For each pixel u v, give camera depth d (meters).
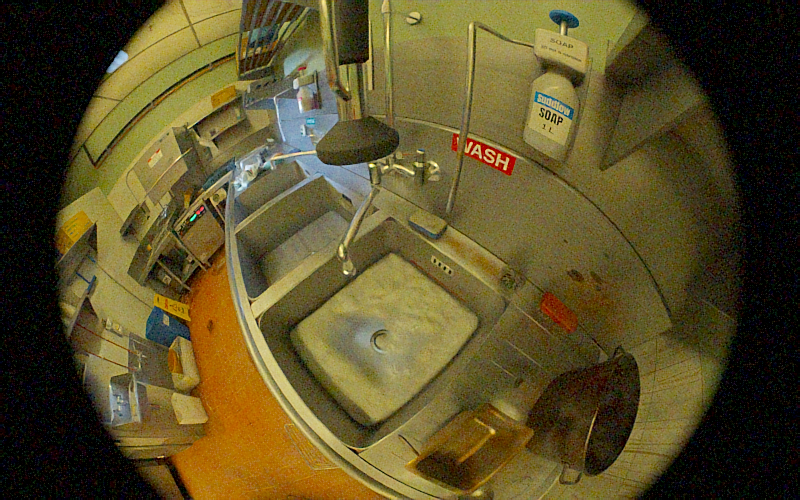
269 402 0.692
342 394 0.353
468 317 0.491
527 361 0.284
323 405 0.284
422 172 0.397
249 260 0.578
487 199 0.383
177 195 0.793
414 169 0.400
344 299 0.527
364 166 0.658
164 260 0.699
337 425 0.238
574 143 0.163
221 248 1.612
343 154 0.115
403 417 0.267
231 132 1.130
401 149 0.473
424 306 0.517
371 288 0.554
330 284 0.522
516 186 0.305
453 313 0.505
